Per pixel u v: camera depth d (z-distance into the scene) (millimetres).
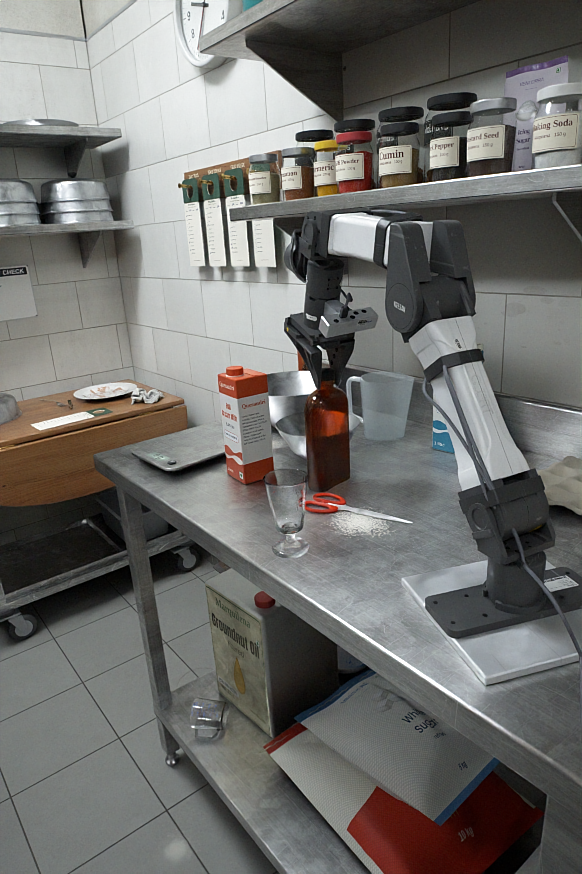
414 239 685
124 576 2541
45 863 1367
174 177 2042
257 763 1360
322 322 897
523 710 562
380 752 1109
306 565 832
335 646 1503
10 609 2102
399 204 993
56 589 2191
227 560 912
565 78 911
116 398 2361
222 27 1176
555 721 547
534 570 651
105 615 2282
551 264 1077
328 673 1507
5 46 2158
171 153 2018
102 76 2278
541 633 647
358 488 1066
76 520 2749
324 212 847
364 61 1291
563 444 1117
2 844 1417
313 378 1021
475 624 654
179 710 1529
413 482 1076
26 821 1472
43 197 2200
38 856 1384
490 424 671
